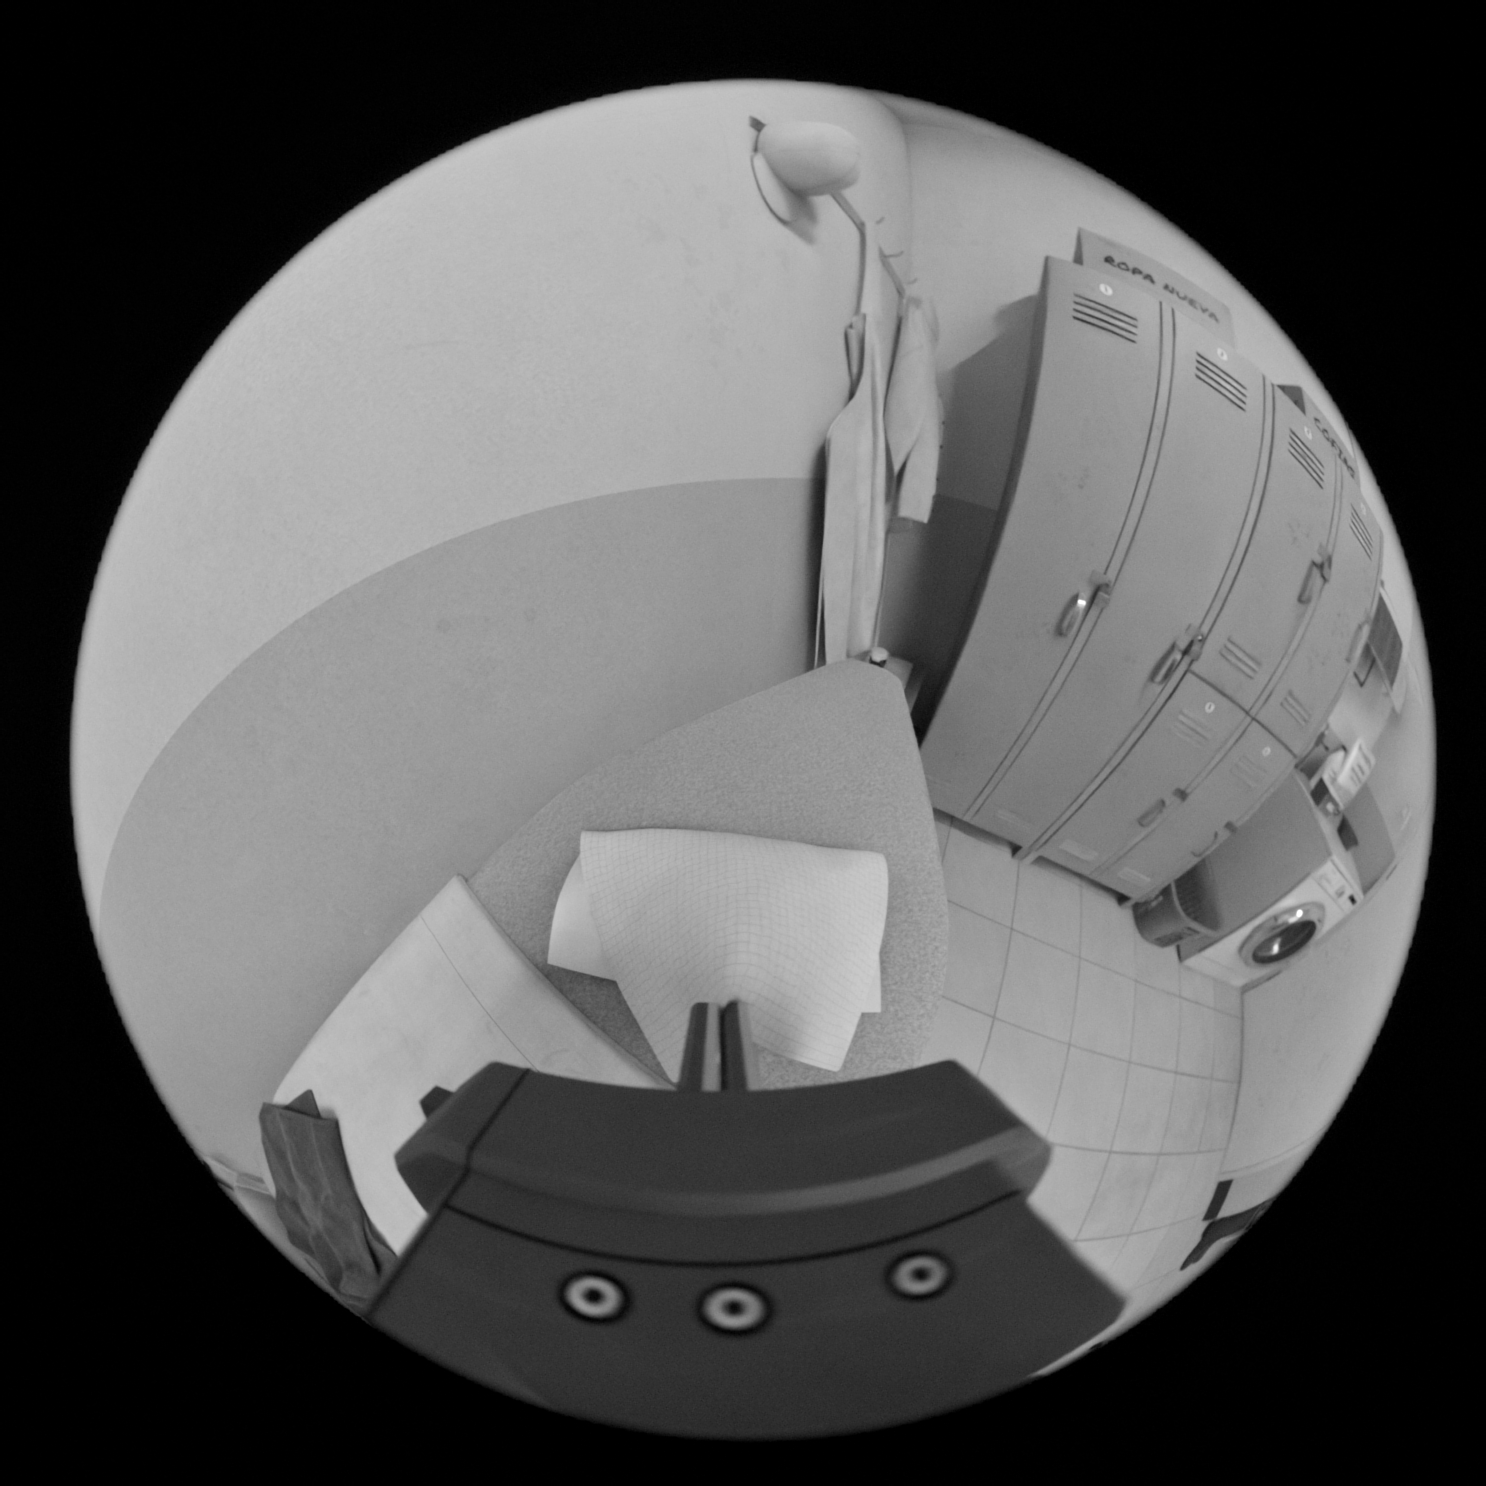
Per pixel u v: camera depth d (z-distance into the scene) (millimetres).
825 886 188
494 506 199
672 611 443
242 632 73
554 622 302
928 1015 181
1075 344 246
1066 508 507
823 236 205
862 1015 184
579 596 313
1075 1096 562
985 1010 824
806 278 263
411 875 243
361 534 125
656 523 350
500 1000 172
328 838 164
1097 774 814
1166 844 740
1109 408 303
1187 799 633
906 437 709
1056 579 616
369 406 79
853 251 264
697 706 594
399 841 226
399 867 230
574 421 210
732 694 686
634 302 163
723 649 591
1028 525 582
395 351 65
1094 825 896
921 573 1167
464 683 245
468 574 209
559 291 113
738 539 491
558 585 287
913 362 564
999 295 364
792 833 280
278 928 118
